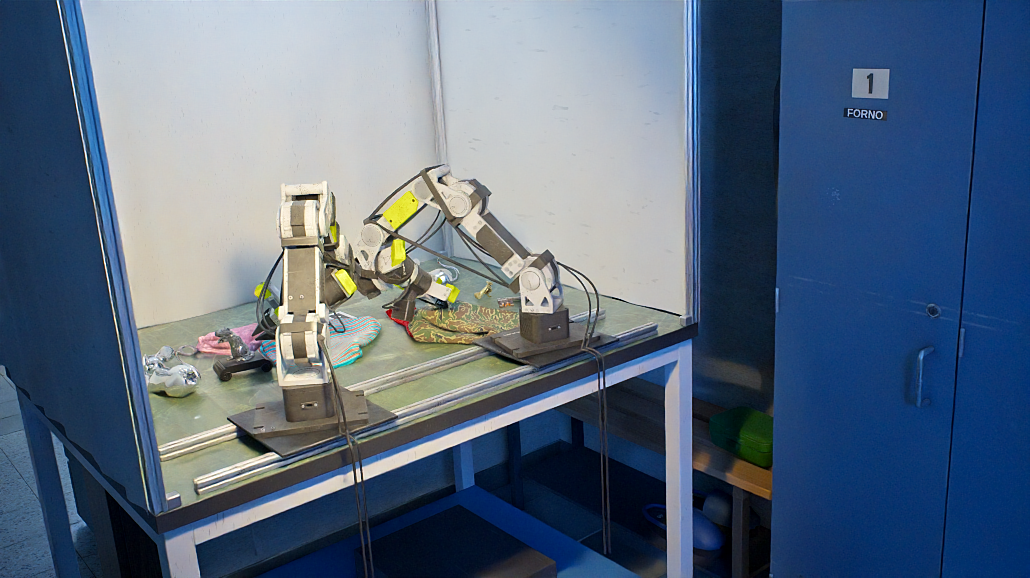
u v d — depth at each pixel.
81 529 3.202
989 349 1.631
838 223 1.805
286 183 2.365
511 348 1.835
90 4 2.018
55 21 1.191
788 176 1.869
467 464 2.824
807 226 1.860
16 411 4.240
